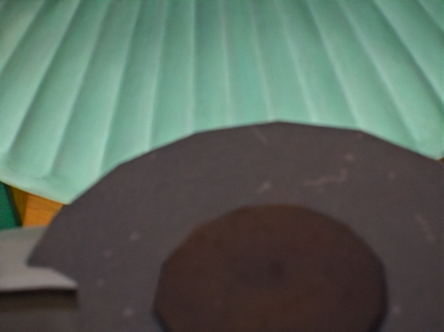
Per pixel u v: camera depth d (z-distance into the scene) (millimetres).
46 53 138
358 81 140
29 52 137
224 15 152
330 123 144
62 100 142
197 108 150
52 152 141
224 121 150
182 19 152
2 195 243
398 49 132
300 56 146
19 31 133
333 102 143
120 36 148
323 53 143
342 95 141
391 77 134
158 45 150
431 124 130
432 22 123
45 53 138
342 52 141
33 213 316
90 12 145
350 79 140
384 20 132
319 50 144
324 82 144
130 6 149
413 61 129
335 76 141
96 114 146
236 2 152
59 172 142
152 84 150
